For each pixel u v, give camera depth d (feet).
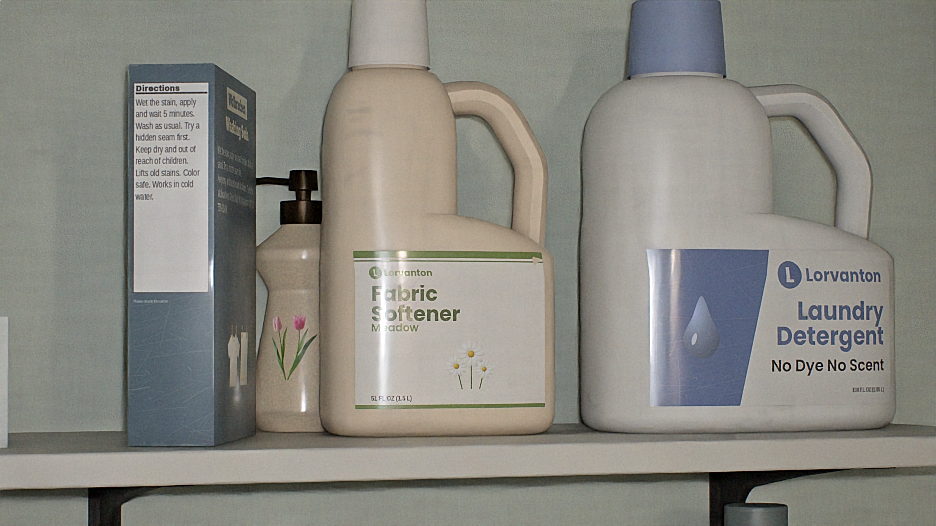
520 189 4.675
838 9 5.505
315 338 4.760
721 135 4.640
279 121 5.017
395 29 4.556
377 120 4.494
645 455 4.271
